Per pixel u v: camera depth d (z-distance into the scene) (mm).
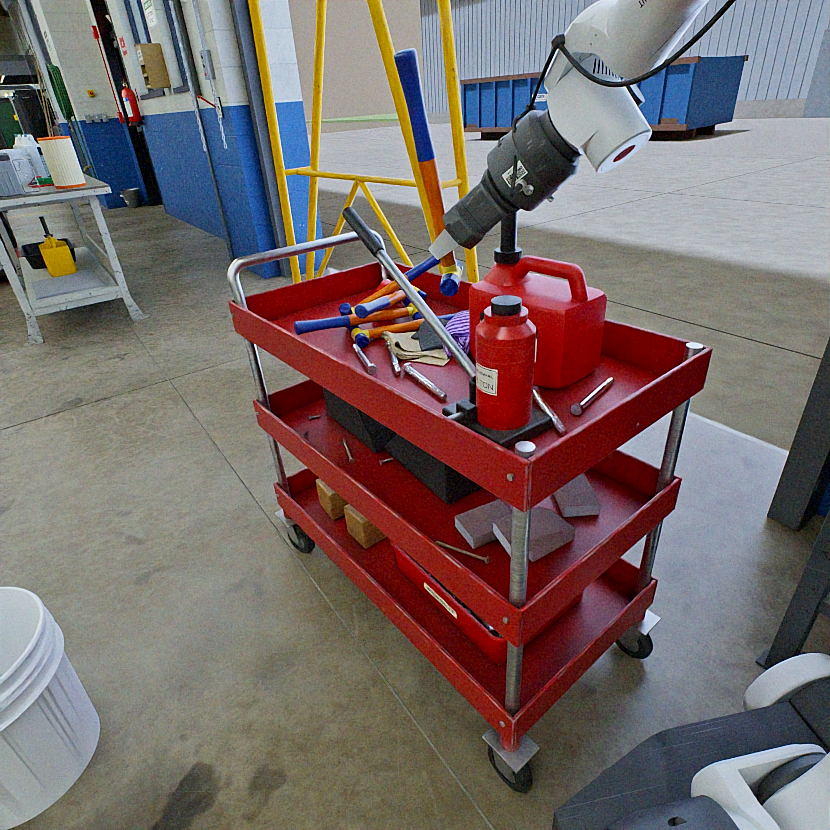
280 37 3586
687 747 917
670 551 1525
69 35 7194
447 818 995
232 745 1134
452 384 964
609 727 1117
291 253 1290
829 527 993
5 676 910
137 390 2649
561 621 1144
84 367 2941
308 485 1593
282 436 1295
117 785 1080
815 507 1583
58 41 7154
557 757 1074
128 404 2525
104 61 7376
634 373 957
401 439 1163
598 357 955
